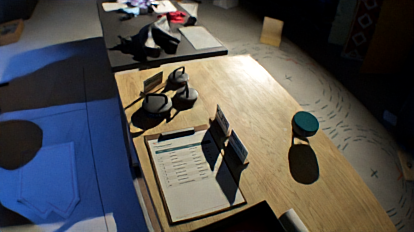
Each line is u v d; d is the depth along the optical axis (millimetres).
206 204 658
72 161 1728
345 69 2940
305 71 2814
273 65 2871
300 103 2338
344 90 2550
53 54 2931
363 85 2663
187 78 1086
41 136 1894
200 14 4020
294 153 803
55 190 1506
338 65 3008
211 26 3648
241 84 1105
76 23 3686
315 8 4530
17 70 2648
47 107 2172
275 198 669
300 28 3907
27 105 2178
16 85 2419
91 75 2585
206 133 868
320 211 618
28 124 1987
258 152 809
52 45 3121
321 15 3578
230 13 4147
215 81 1114
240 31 3571
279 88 1093
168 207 647
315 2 4480
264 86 1100
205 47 1515
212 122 906
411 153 1731
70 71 2638
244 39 3367
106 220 1399
